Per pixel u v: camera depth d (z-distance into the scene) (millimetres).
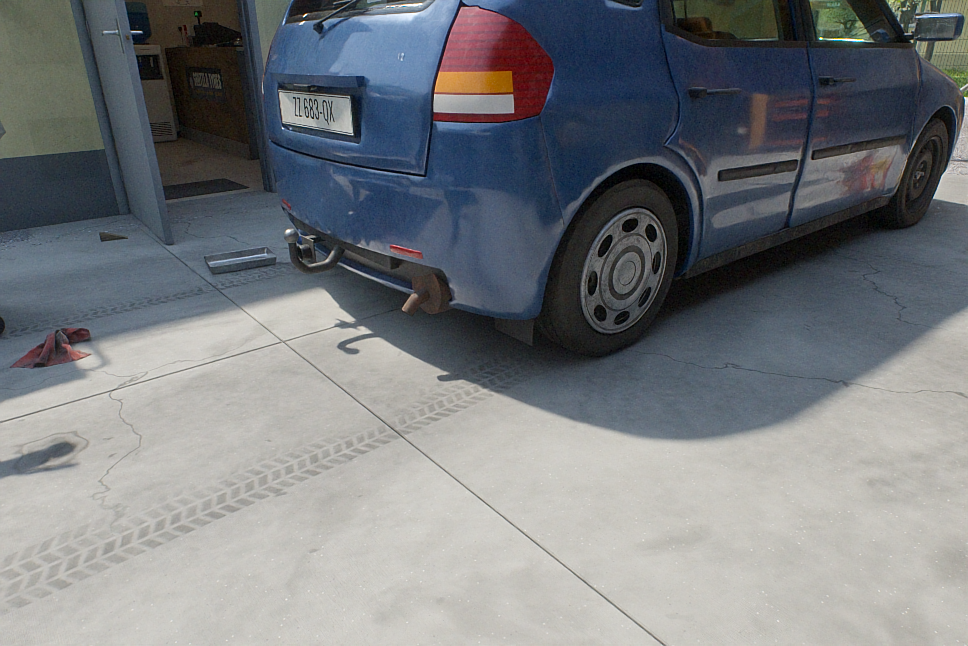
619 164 1866
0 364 2135
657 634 1137
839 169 2805
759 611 1181
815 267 2963
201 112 6646
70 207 3847
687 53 2015
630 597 1213
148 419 1811
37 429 1769
